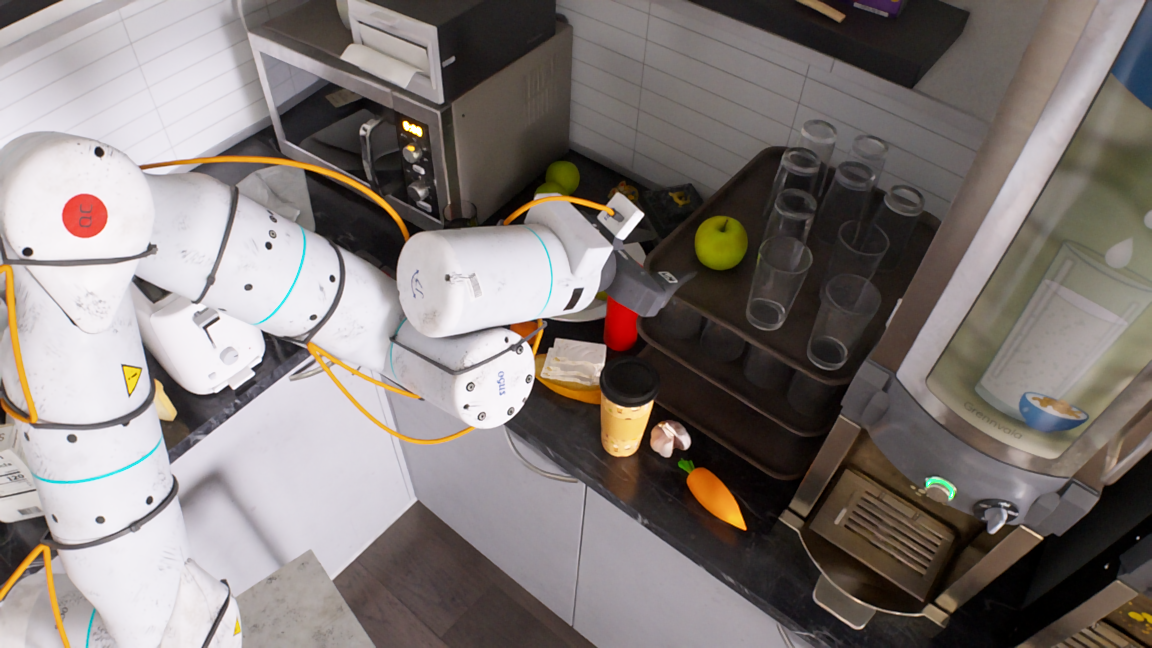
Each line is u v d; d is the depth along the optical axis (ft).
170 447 3.509
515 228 2.345
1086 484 2.096
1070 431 1.935
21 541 3.132
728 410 3.720
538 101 4.413
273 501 4.479
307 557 3.428
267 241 1.992
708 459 3.552
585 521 3.940
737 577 3.164
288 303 2.078
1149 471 2.481
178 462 3.639
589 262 2.360
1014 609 3.051
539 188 4.553
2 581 2.996
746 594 3.157
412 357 2.369
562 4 4.399
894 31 2.769
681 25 3.947
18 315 1.497
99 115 4.207
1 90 3.639
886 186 3.718
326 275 2.145
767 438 3.615
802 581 3.152
